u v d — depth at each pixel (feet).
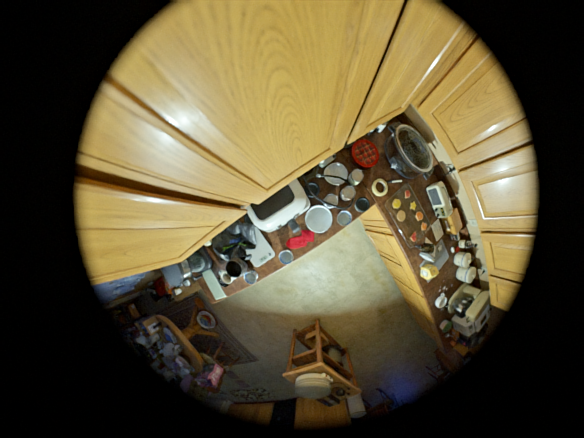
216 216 1.218
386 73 0.720
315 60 0.441
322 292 5.800
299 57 0.397
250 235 2.996
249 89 0.421
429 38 0.452
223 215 1.315
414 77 0.940
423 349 4.796
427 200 3.225
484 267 2.246
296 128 0.846
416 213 3.124
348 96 0.814
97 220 0.250
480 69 0.586
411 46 0.537
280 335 5.493
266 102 0.529
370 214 4.374
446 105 1.338
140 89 0.173
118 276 0.576
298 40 0.325
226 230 2.997
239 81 0.367
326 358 3.481
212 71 0.278
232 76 0.335
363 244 6.026
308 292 5.816
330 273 5.909
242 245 2.958
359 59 0.524
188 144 0.444
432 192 2.988
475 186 1.473
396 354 4.942
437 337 2.887
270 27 0.244
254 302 5.778
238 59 0.293
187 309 5.632
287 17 0.231
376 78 0.787
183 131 0.402
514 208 0.806
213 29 0.173
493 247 1.295
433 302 2.809
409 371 4.495
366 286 5.764
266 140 0.775
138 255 0.674
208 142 0.540
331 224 3.233
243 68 0.331
